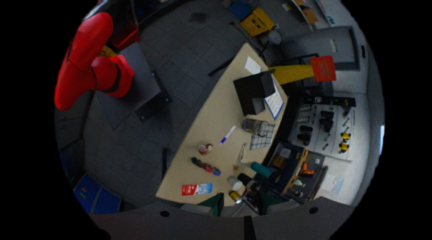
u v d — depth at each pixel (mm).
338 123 1085
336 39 605
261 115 723
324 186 826
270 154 2098
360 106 616
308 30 923
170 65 1046
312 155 1427
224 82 560
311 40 1162
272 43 1477
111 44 578
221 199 89
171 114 1113
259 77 406
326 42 888
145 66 376
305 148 1293
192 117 1233
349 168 512
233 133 617
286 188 1163
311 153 1470
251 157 719
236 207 1832
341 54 735
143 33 793
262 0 926
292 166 1333
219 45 1304
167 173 448
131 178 862
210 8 1144
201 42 1180
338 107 1176
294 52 1763
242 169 689
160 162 1072
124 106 347
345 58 692
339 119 1086
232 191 639
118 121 334
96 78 121
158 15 813
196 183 530
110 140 740
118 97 324
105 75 154
